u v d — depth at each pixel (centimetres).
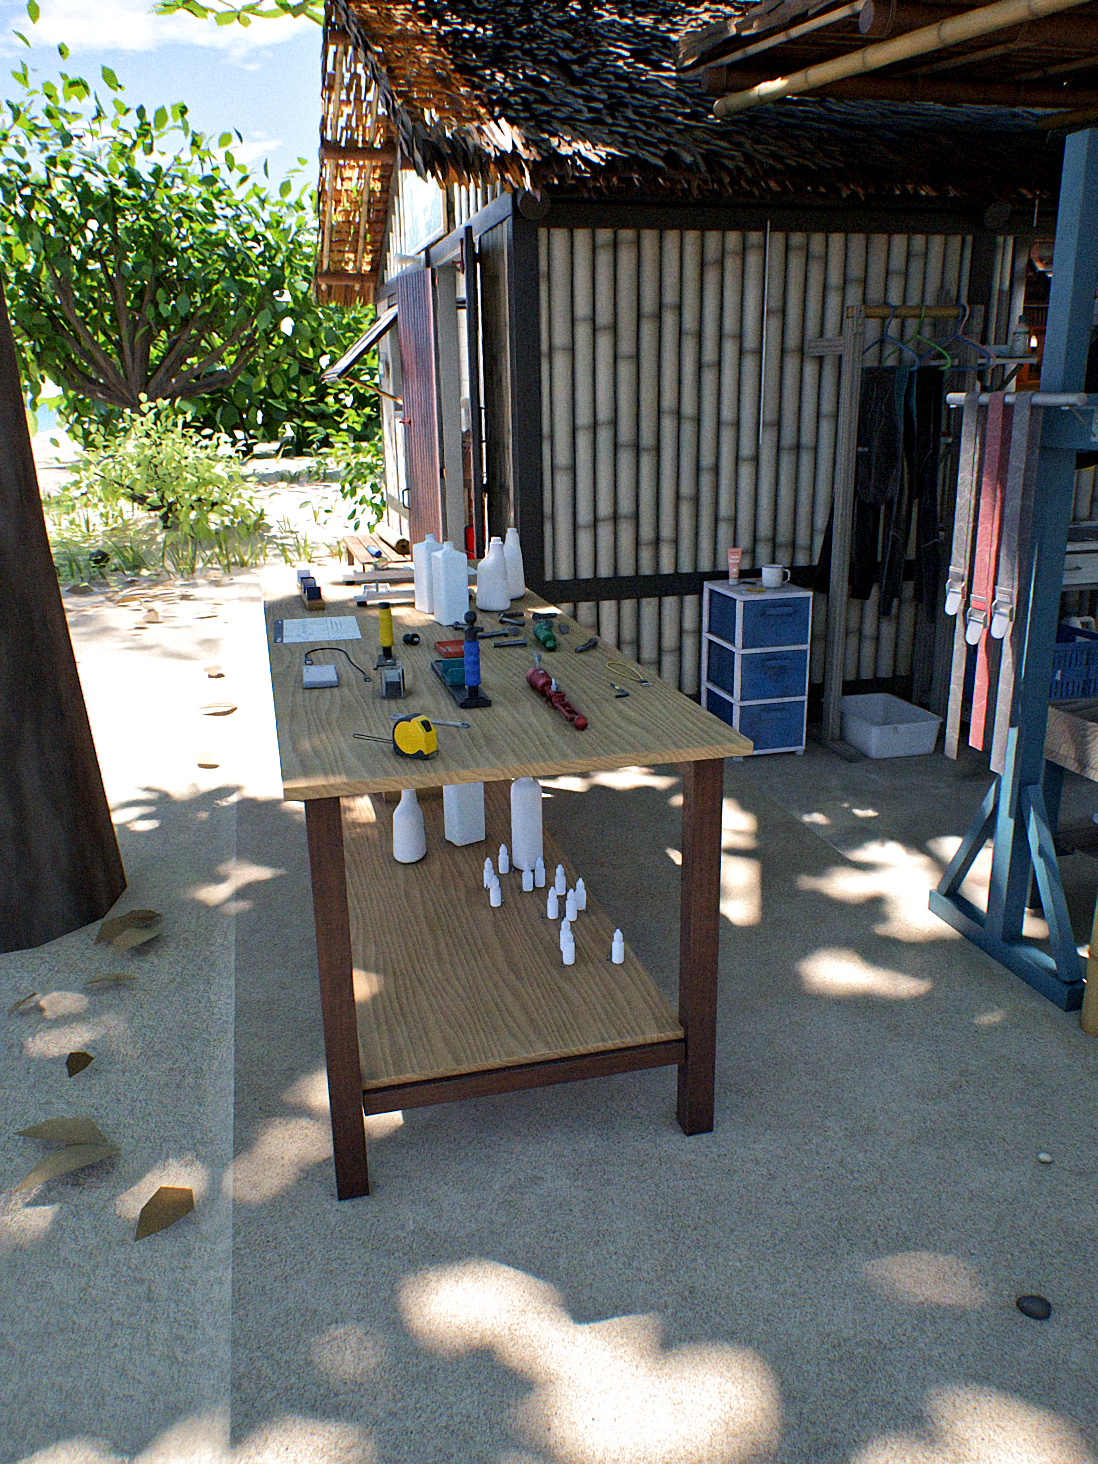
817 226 423.9
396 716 209.1
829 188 389.5
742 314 429.3
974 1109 224.5
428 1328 174.3
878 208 430.2
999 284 450.9
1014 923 278.5
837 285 432.9
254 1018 261.6
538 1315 176.4
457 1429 157.3
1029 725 263.4
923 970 277.8
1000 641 421.7
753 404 437.6
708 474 440.6
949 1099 227.7
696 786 197.1
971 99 413.1
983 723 265.3
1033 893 307.6
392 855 295.7
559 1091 232.5
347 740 196.6
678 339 424.3
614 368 427.7
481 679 236.4
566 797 399.4
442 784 180.1
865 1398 161.0
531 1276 184.2
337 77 608.5
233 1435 157.0
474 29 473.7
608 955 239.5
